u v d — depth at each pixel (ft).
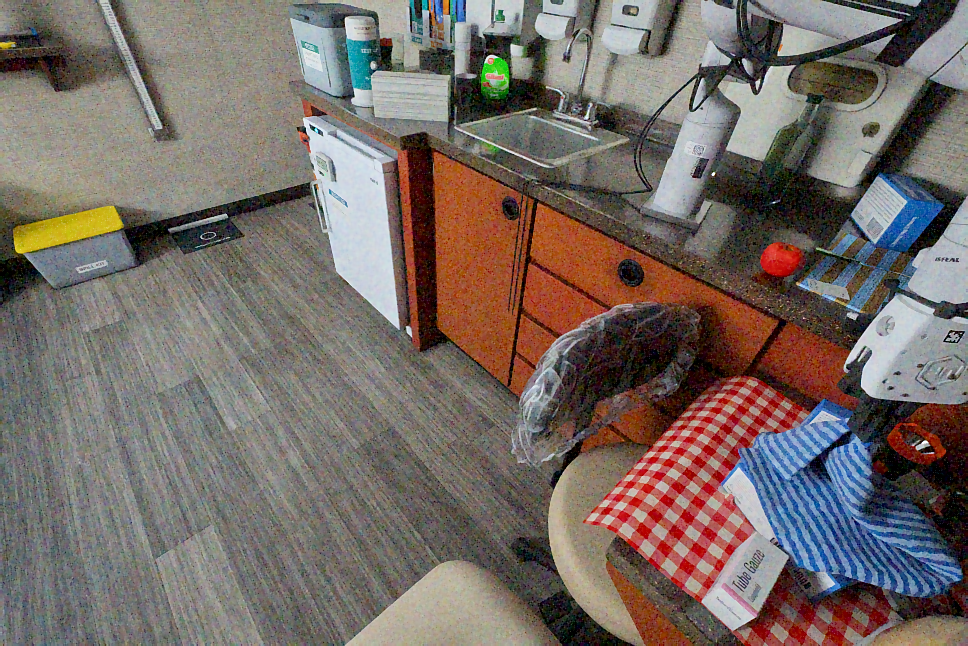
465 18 5.127
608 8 4.072
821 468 1.949
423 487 4.562
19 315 6.235
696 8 3.556
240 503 4.344
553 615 2.753
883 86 2.662
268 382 5.525
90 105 6.482
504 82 4.619
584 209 3.114
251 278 7.158
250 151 8.283
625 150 3.981
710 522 1.975
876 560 1.631
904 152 3.008
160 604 3.667
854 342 2.199
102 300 6.567
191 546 4.021
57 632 3.490
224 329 6.218
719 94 2.556
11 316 6.212
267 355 5.876
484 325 4.882
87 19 6.013
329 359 5.875
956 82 1.110
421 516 4.332
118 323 6.208
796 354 2.534
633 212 3.034
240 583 3.813
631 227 2.888
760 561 1.661
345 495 4.457
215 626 3.570
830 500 1.799
